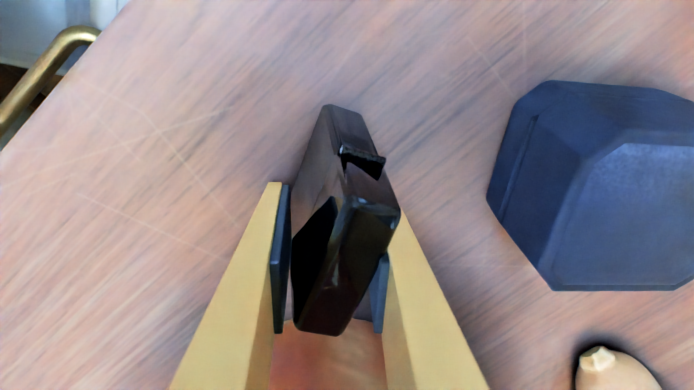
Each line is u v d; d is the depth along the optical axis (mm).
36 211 144
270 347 100
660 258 130
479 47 135
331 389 142
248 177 147
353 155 108
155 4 119
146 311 170
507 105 146
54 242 150
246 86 133
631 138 111
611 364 196
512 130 145
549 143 126
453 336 78
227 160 143
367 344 165
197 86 131
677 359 228
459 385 70
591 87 139
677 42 143
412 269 93
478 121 148
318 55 131
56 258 154
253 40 126
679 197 119
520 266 182
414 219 164
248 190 150
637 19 137
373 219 93
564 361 217
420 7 128
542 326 203
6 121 242
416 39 132
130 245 155
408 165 153
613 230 122
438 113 144
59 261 154
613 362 196
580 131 118
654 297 202
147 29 122
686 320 213
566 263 128
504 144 150
